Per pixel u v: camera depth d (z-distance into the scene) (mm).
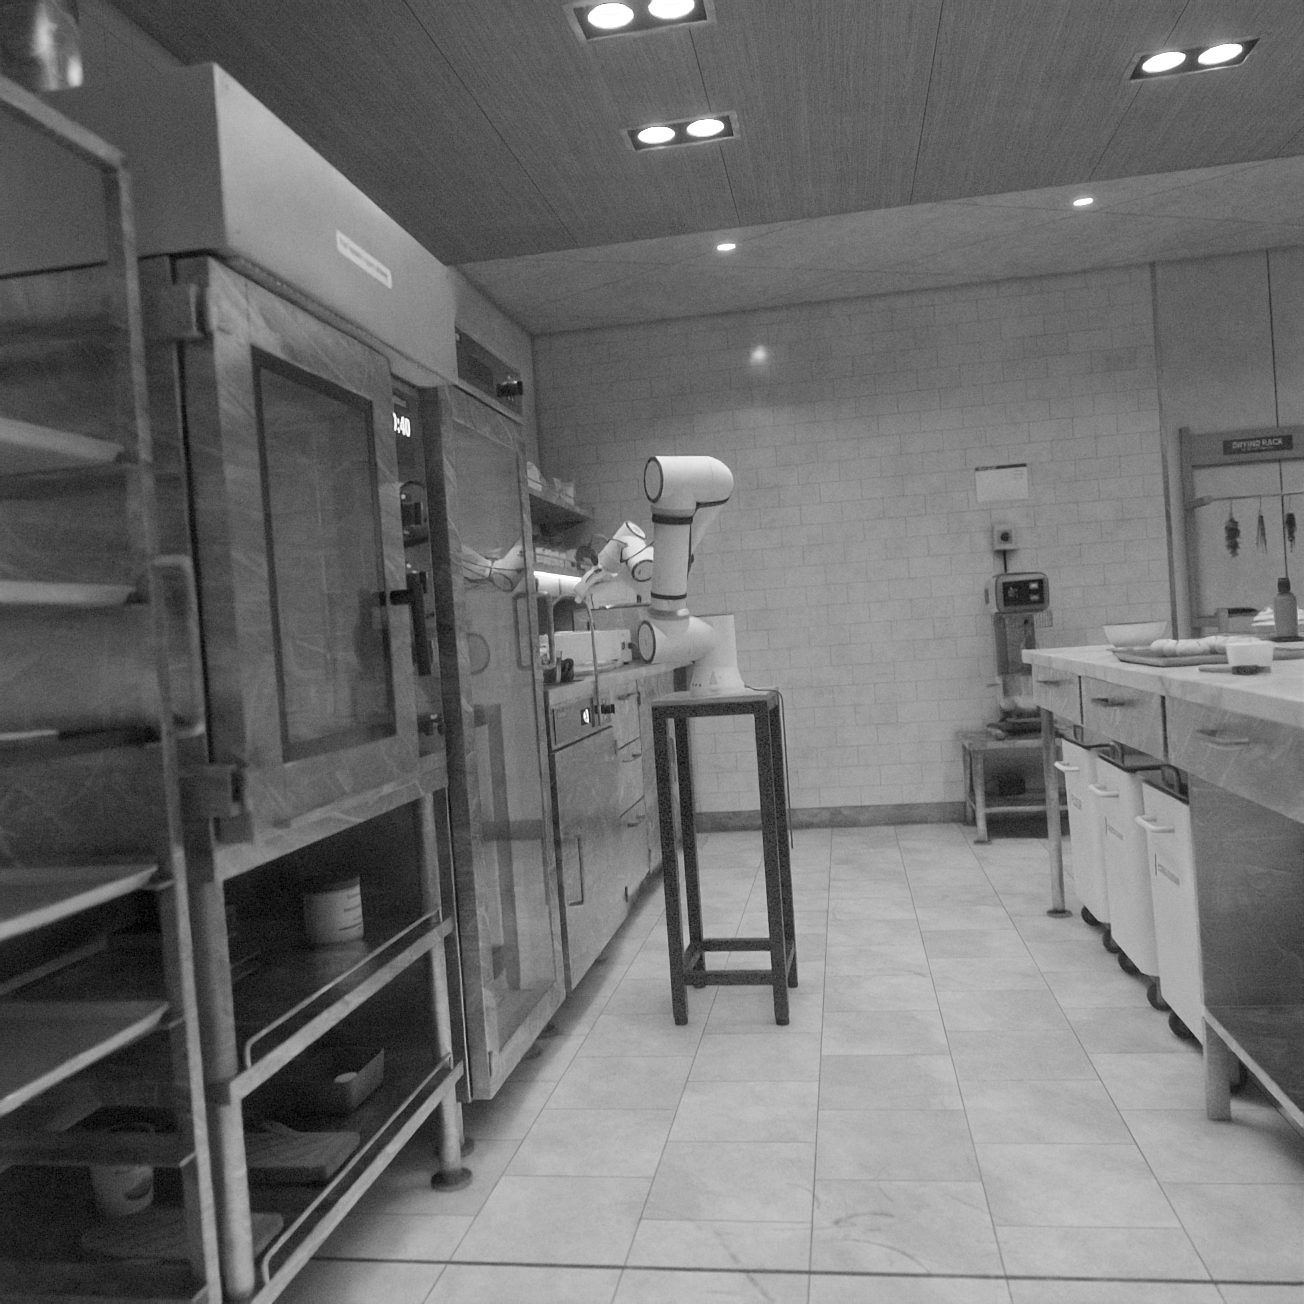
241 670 1356
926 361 5412
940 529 5428
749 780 5626
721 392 5583
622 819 3765
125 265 1287
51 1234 1596
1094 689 2778
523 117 3099
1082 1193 1950
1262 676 1892
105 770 1384
